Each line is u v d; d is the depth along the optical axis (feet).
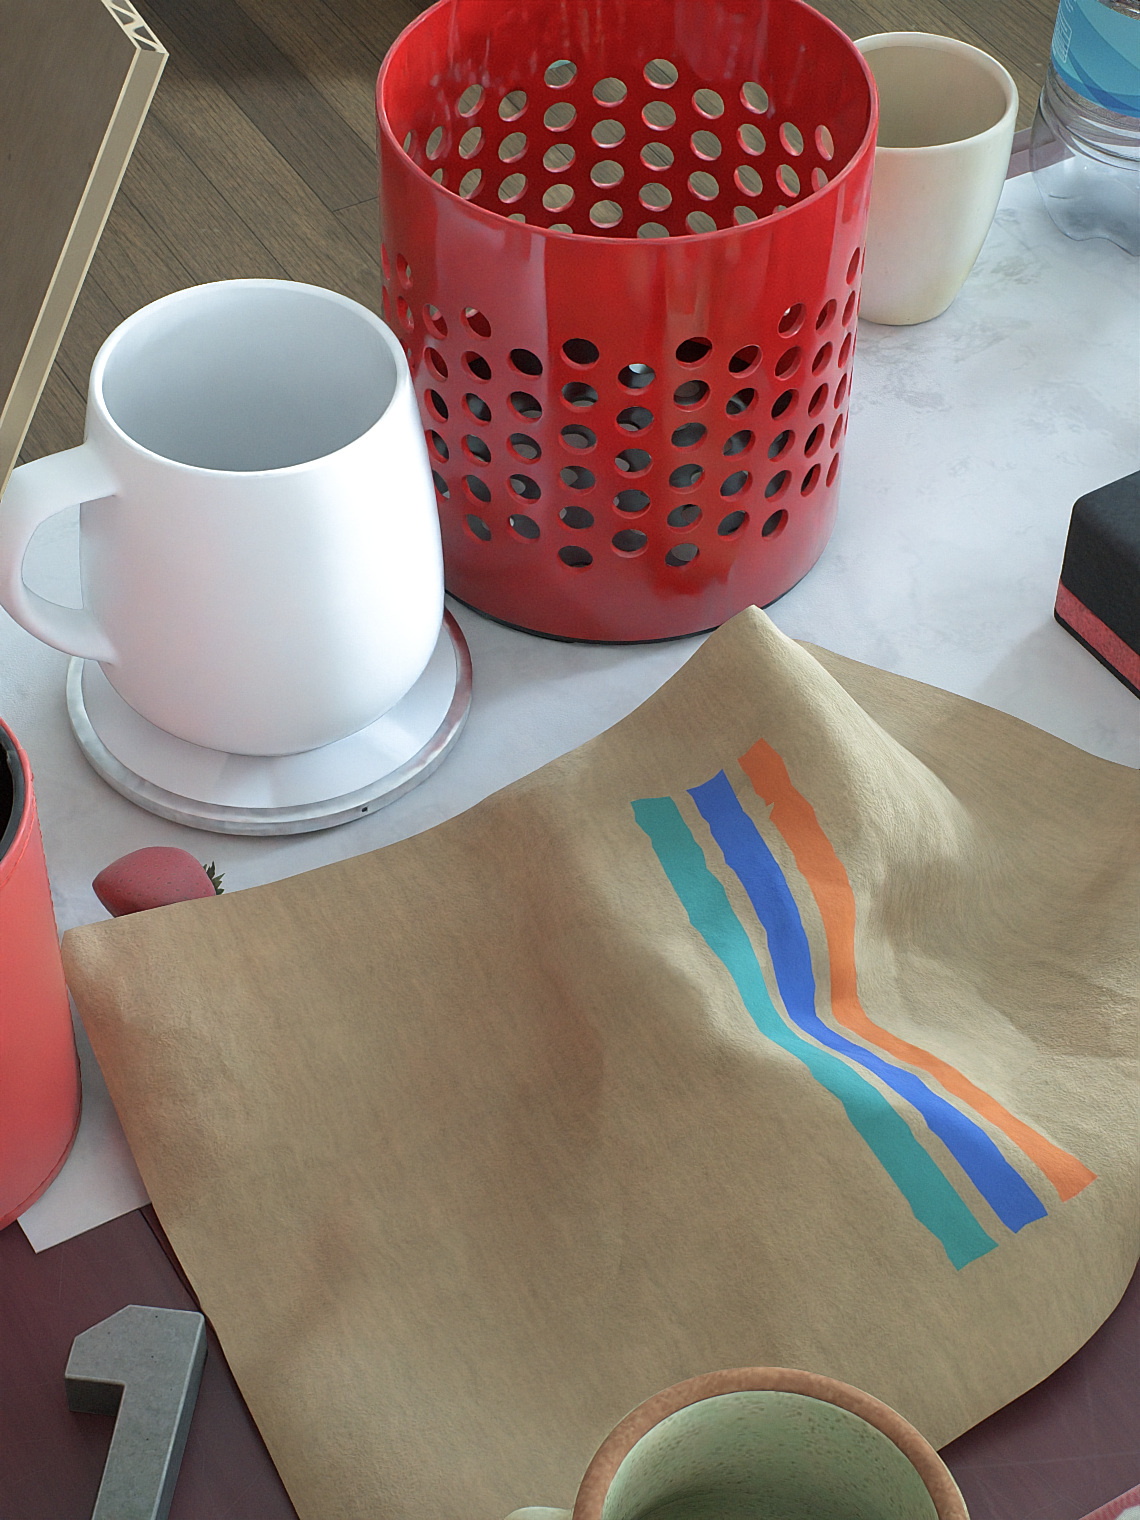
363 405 2.496
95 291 7.079
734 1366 2.113
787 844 2.280
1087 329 2.950
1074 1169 2.146
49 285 1.133
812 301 2.455
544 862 2.323
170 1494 2.060
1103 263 3.022
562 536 2.550
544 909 2.303
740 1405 1.824
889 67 2.906
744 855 2.278
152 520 2.312
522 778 2.397
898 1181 2.127
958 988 2.325
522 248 2.362
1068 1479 2.092
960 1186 2.128
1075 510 2.584
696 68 2.670
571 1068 2.240
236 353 2.486
